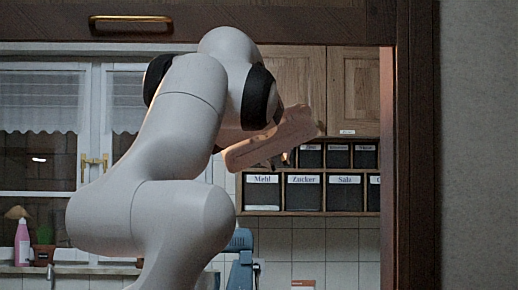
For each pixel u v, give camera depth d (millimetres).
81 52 5984
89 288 5811
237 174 5662
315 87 5634
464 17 2414
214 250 1770
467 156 2389
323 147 5700
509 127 2400
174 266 1760
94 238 1806
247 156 2634
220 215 1757
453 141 2390
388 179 2428
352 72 5655
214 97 1923
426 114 2340
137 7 2338
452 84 2400
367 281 5904
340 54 5656
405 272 2310
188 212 1749
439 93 2396
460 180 2384
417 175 2328
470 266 2370
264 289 5866
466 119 2396
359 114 5642
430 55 2351
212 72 1945
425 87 2345
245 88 2022
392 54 2398
